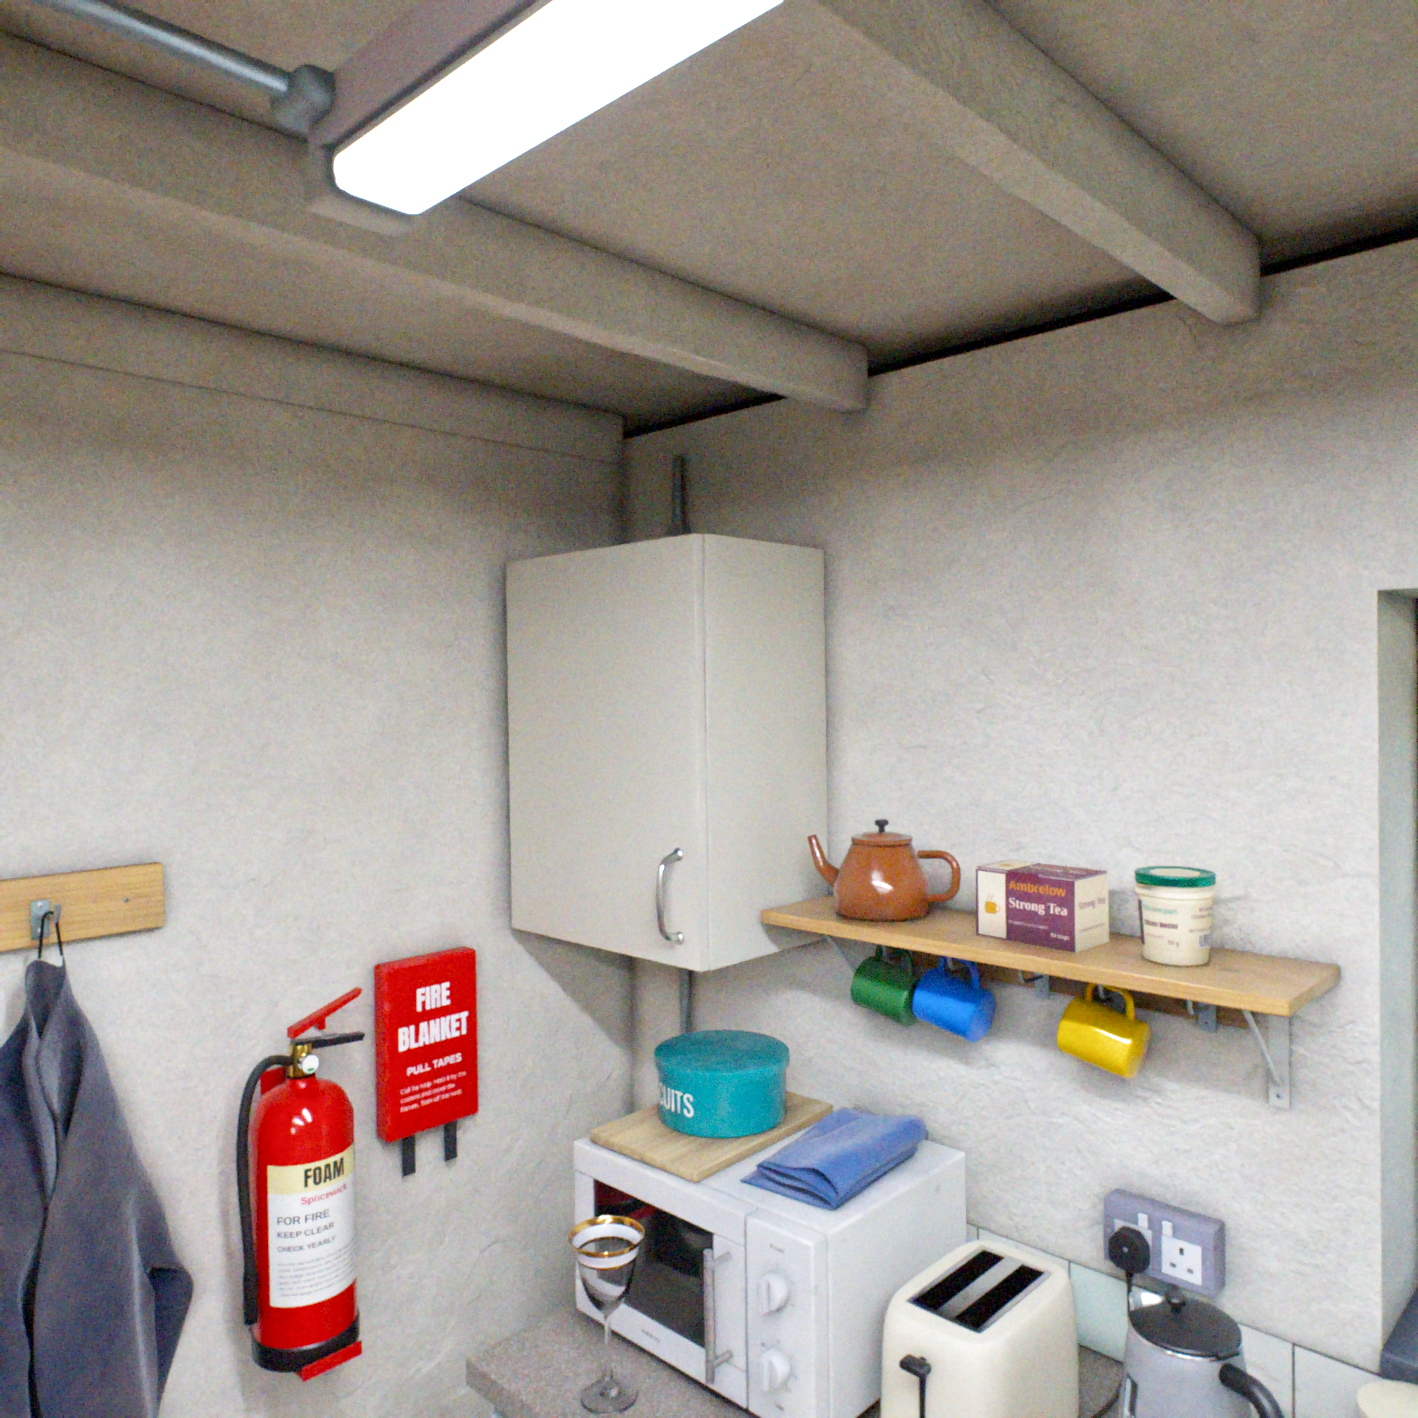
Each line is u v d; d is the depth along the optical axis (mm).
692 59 970
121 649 1537
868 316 1645
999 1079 1652
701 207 1266
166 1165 1580
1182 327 1444
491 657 1984
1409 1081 1412
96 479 1514
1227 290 1292
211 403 1627
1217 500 1418
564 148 1125
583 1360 1550
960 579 1681
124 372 1538
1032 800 1606
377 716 1821
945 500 1697
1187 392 1441
